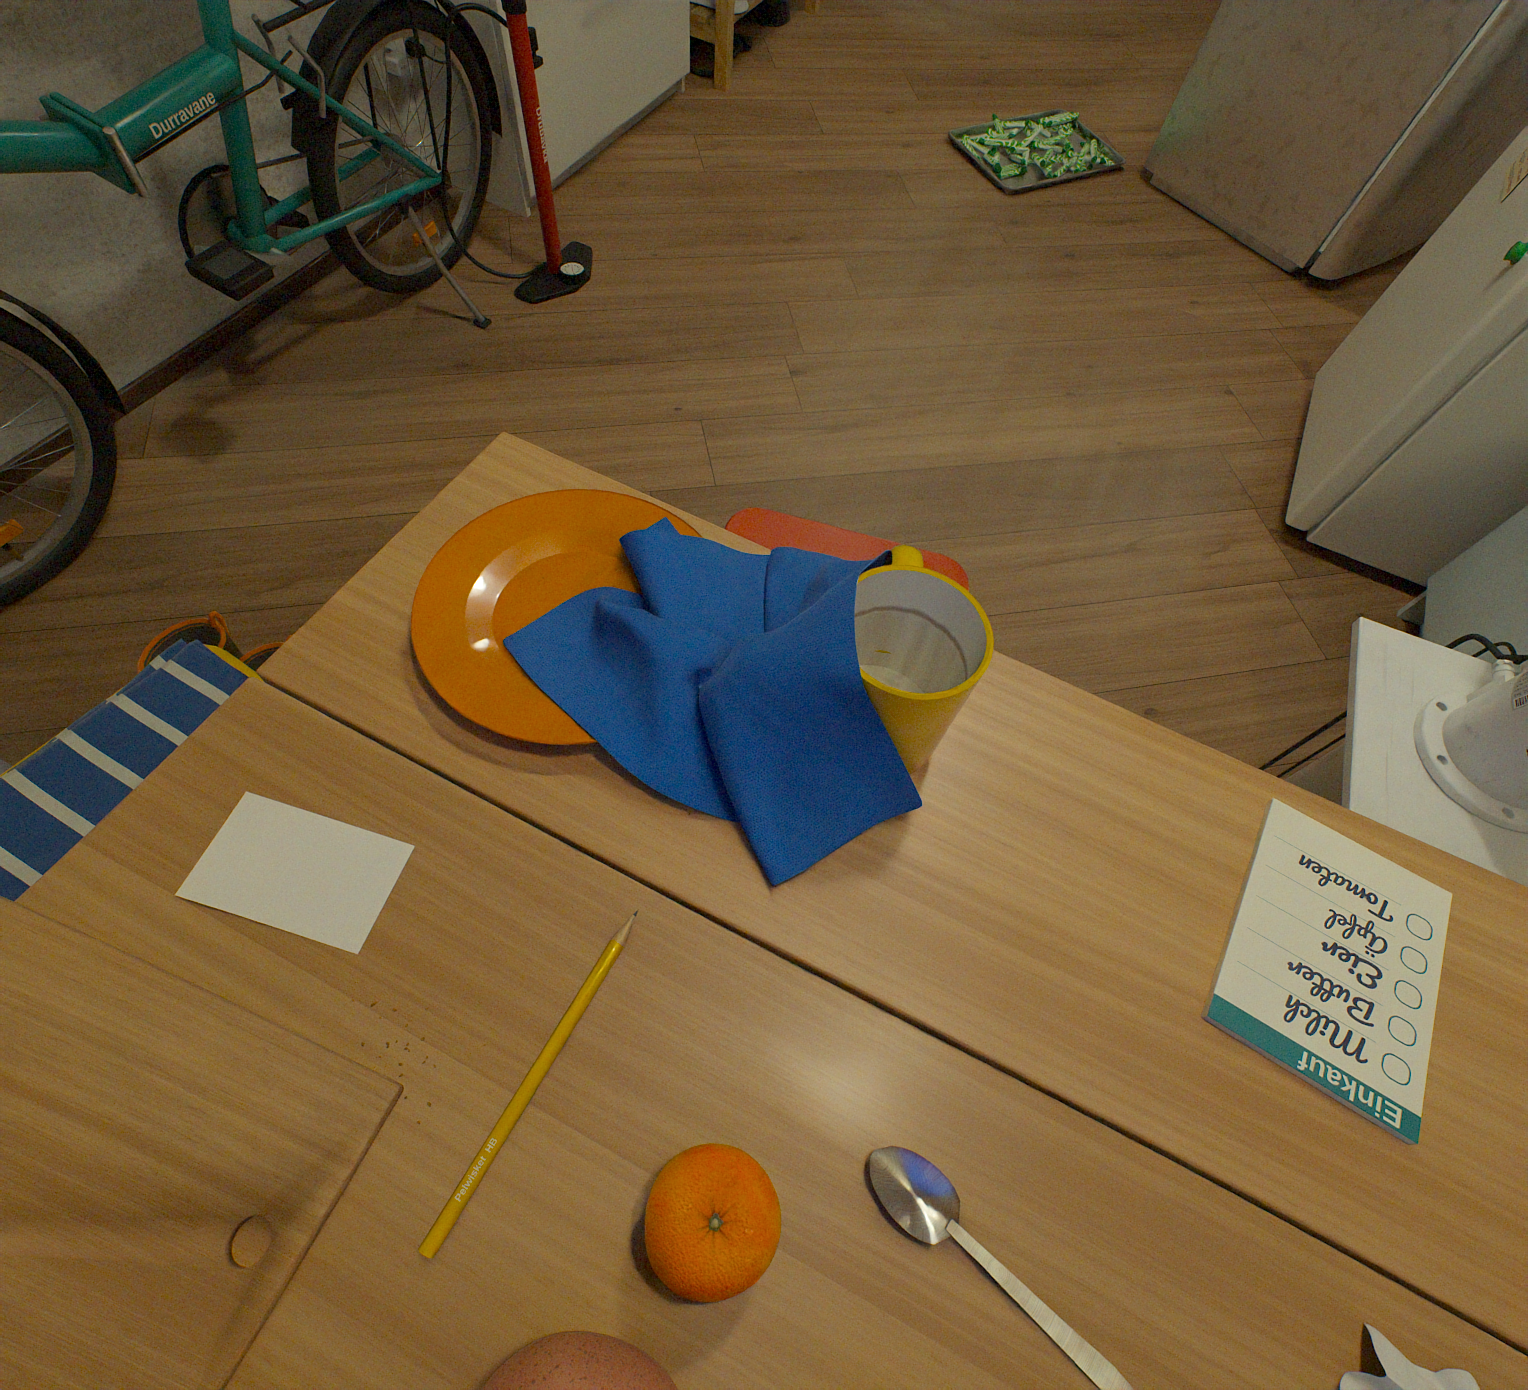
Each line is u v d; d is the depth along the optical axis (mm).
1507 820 609
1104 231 2177
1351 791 622
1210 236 2214
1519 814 613
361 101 1694
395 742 437
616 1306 325
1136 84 2623
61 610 1305
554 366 1704
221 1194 324
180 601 1334
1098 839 451
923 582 417
